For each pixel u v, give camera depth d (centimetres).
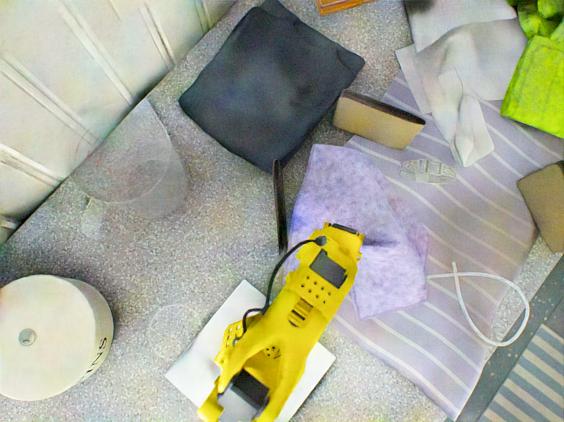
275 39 66.9
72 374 52.7
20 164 54.8
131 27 54.5
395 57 68.1
